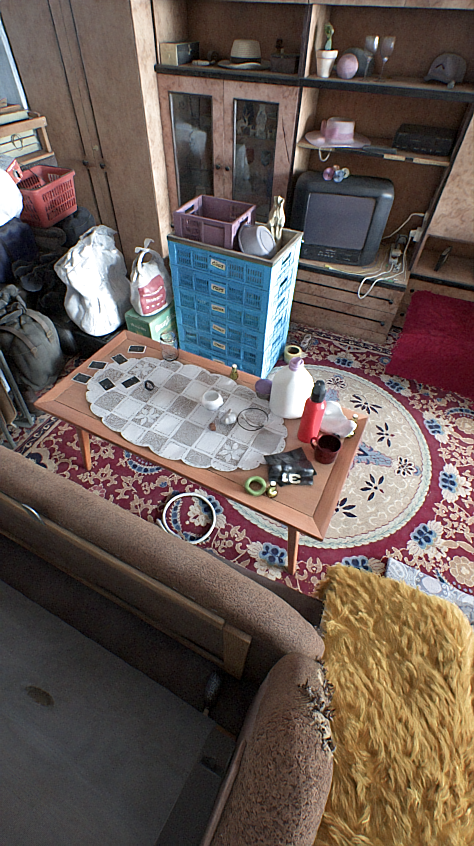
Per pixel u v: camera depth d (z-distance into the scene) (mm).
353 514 1767
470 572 1599
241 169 2711
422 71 2066
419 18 1941
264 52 2272
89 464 1865
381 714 676
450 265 2513
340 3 1746
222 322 2132
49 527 748
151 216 2692
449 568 1608
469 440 2085
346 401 2266
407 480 1900
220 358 2342
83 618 1105
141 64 2109
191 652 1055
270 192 2437
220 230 1794
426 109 2163
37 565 1204
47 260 2240
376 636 853
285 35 2184
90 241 1939
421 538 1695
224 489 1263
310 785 318
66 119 2450
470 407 2257
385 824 578
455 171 1996
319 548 1653
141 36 2048
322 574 1578
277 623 608
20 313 2037
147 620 1035
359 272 2418
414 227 2593
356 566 1604
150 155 2414
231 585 630
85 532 696
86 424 1439
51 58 2232
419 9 1921
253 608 613
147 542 670
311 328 2763
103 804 578
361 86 1901
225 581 633
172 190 2686
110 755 674
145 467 1914
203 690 998
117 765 661
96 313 2141
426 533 1712
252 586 638
